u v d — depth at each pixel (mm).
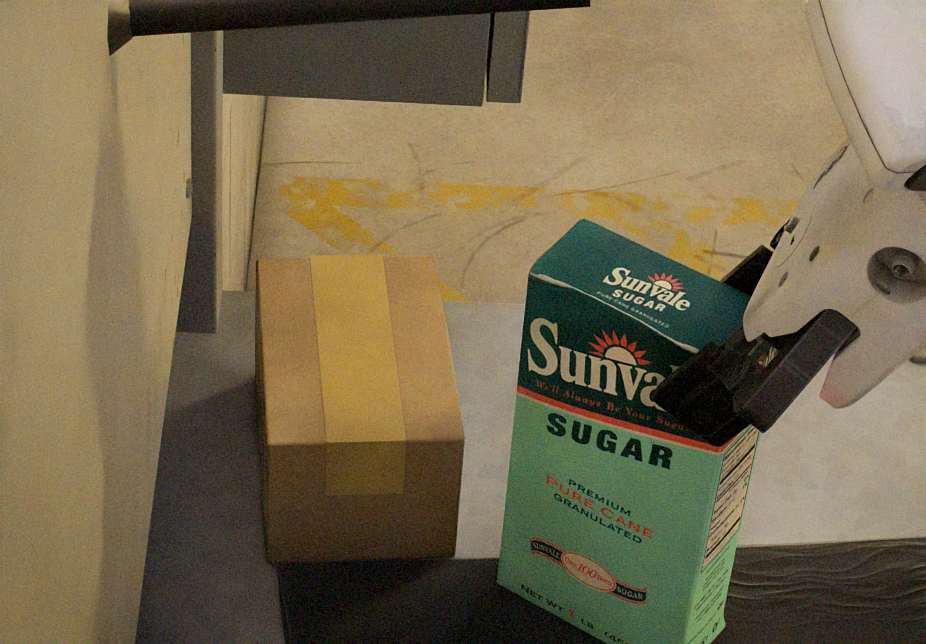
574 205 2608
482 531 981
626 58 2857
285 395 932
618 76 2824
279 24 663
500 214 2581
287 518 935
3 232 480
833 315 739
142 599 928
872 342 733
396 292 993
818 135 2766
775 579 971
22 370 516
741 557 980
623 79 2819
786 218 2628
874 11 657
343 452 917
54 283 566
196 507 974
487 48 1174
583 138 2713
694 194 2647
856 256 717
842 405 760
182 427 1012
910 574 978
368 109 2716
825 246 726
